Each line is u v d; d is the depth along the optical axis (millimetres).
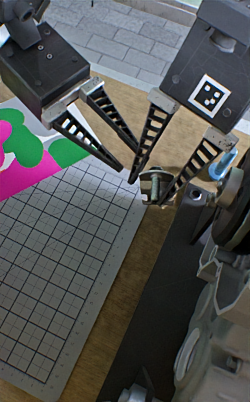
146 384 312
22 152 495
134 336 405
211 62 256
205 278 358
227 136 285
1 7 299
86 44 1718
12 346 398
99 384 390
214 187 493
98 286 430
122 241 453
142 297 423
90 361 399
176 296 425
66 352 399
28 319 410
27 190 474
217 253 324
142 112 536
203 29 251
